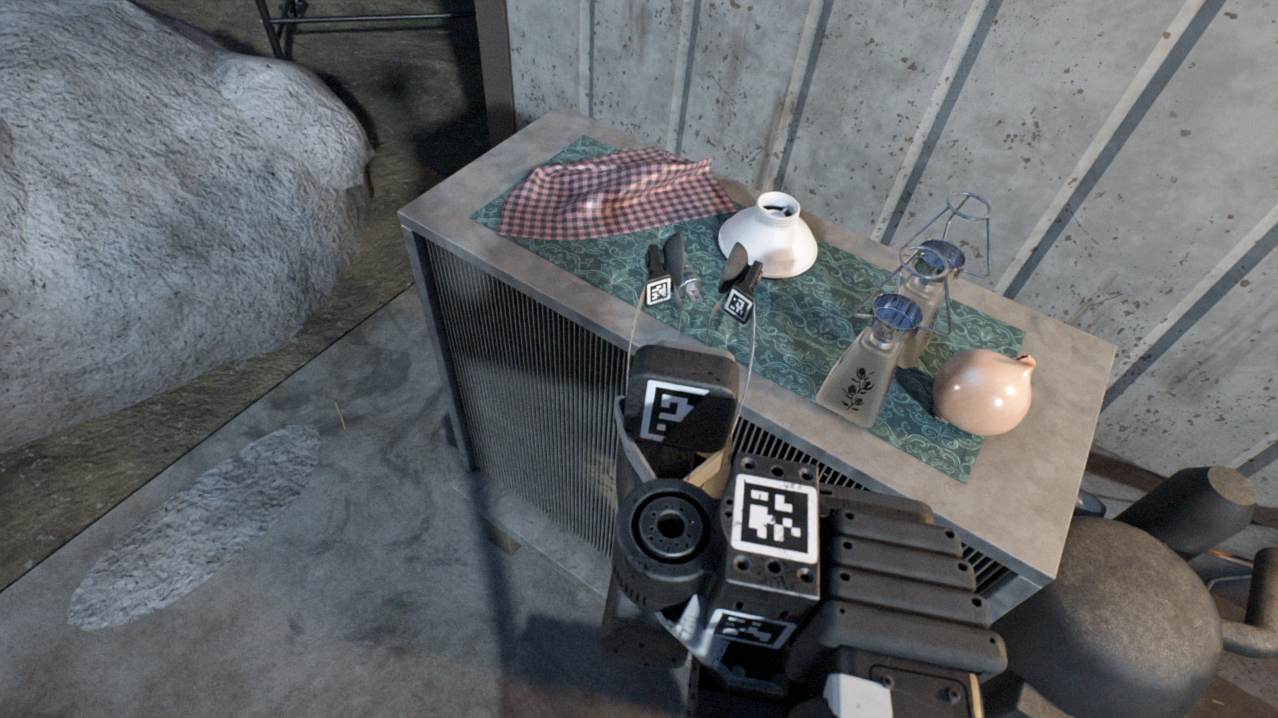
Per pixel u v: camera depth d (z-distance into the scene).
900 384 0.656
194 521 1.294
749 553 0.233
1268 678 1.209
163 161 1.435
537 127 0.916
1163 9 0.826
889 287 0.745
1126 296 1.061
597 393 0.811
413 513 1.332
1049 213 1.054
